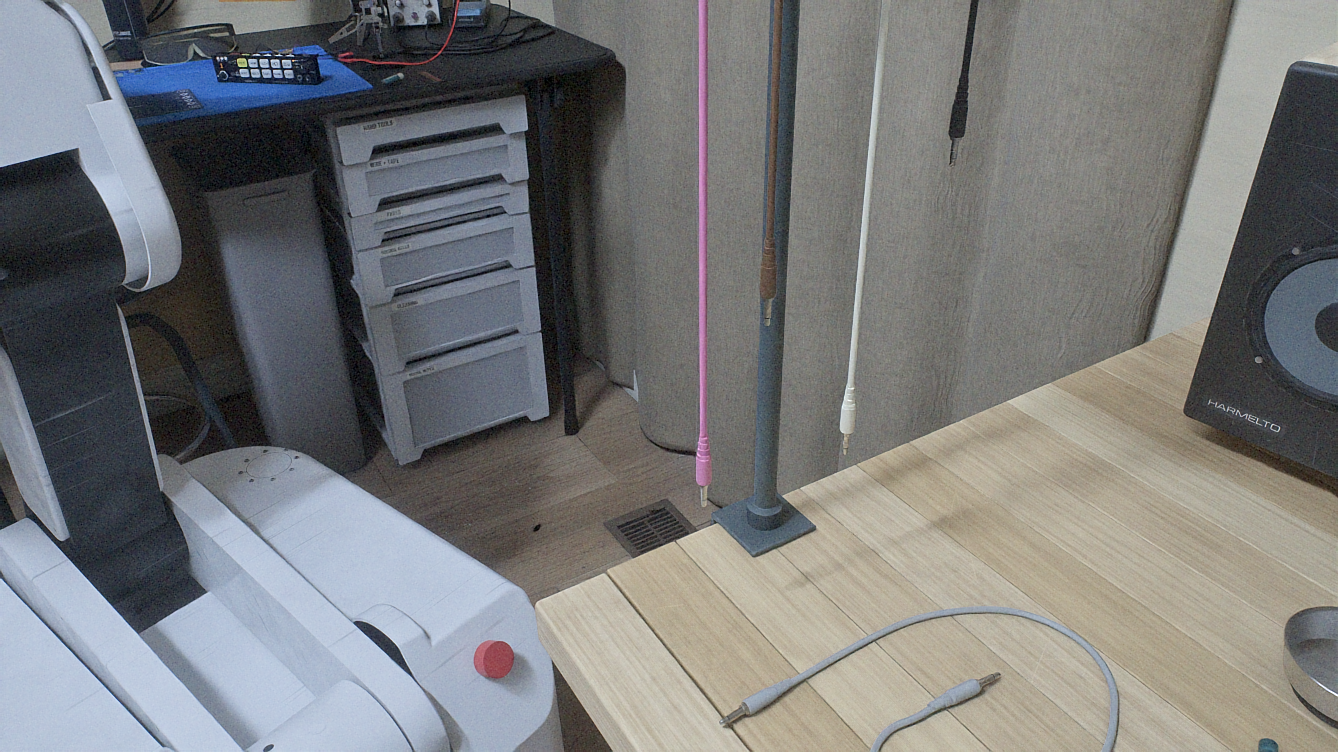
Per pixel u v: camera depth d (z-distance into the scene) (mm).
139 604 1300
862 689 503
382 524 1182
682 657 524
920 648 526
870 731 481
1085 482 644
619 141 1826
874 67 1106
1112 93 875
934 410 1240
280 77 1507
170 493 1137
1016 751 470
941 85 1028
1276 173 568
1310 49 792
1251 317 605
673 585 570
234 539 1096
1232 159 871
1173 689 500
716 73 1383
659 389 1853
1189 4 821
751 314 1548
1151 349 787
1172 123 876
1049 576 570
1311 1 782
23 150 830
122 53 1676
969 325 1177
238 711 1070
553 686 1107
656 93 1552
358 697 962
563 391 1944
